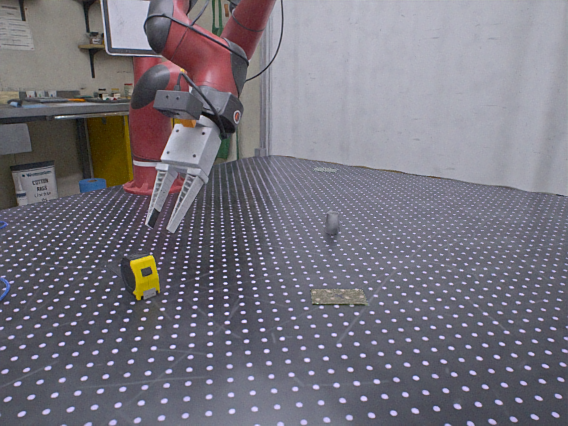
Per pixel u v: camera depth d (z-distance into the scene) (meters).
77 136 2.949
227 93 0.748
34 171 2.541
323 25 1.643
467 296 0.681
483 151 1.396
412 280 0.734
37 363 0.513
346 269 0.774
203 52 0.760
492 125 1.362
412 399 0.461
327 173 1.559
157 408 0.445
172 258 0.814
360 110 1.641
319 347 0.548
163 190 0.734
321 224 1.012
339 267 0.782
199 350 0.540
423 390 0.474
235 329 0.586
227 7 2.574
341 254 0.840
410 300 0.667
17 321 0.600
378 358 0.528
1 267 0.769
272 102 1.860
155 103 0.690
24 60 2.587
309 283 0.720
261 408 0.446
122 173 2.870
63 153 2.892
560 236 0.948
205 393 0.467
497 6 1.278
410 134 1.537
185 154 0.728
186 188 0.723
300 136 1.831
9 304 0.645
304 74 1.746
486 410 0.446
